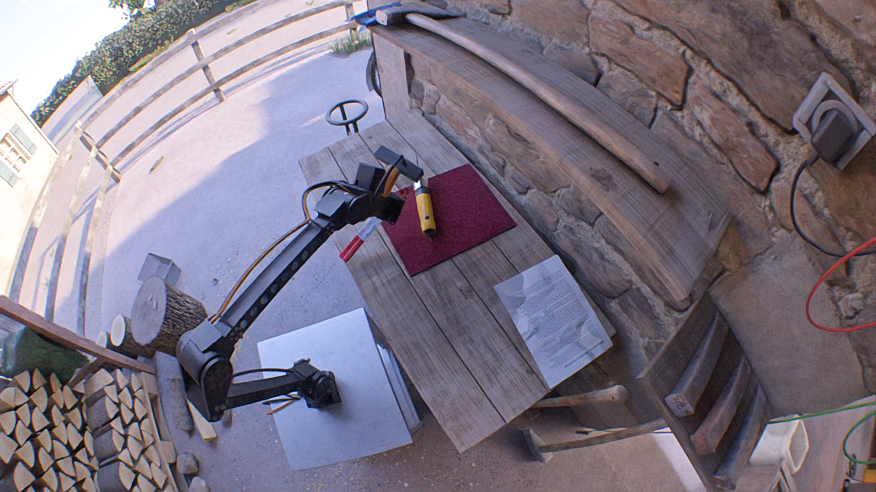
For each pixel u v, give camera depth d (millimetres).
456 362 678
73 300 1530
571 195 676
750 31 148
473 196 909
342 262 1716
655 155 360
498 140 819
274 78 2973
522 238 838
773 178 222
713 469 240
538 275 781
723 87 242
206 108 2861
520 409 614
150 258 1765
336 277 1670
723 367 328
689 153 347
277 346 883
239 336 393
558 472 1107
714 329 350
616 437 731
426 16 592
